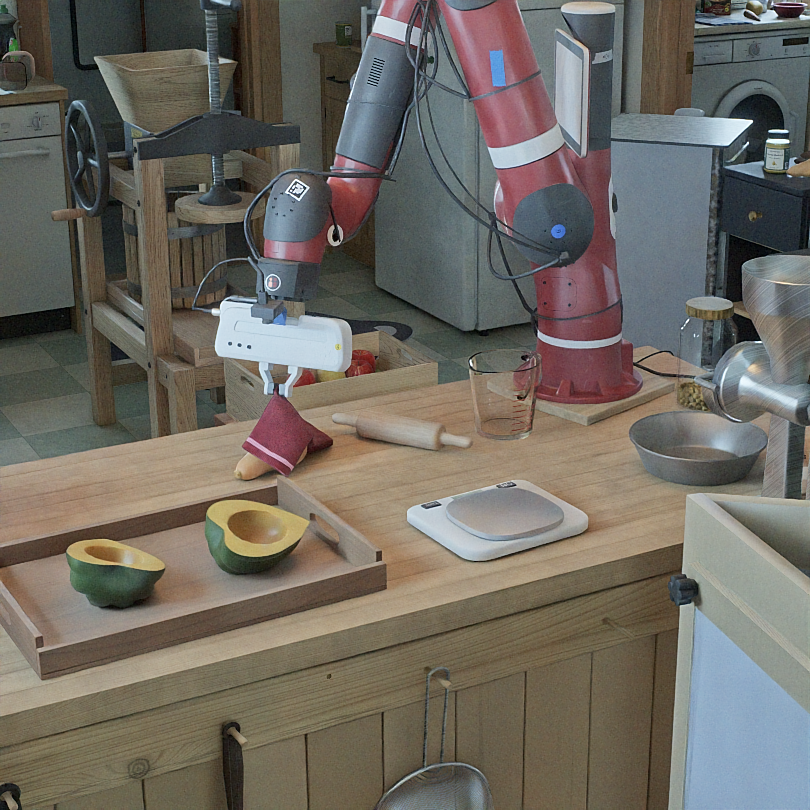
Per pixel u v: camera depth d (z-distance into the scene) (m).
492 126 2.265
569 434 2.476
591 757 2.231
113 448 2.437
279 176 2.303
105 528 2.093
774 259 2.144
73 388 5.426
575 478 2.313
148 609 1.927
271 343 2.317
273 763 1.976
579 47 2.376
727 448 2.398
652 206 4.945
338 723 1.979
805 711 1.471
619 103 5.860
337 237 2.339
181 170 4.651
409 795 2.033
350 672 1.964
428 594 1.974
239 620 1.891
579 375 2.573
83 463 2.382
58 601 1.948
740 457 2.249
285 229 2.274
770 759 1.545
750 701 1.572
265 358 2.321
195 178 4.679
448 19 2.223
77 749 1.815
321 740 2.000
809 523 1.624
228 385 3.990
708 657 1.649
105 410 5.080
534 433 2.482
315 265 2.301
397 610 1.935
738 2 7.447
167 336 4.456
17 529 2.163
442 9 2.225
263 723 1.926
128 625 1.889
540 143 2.264
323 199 2.287
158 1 8.512
